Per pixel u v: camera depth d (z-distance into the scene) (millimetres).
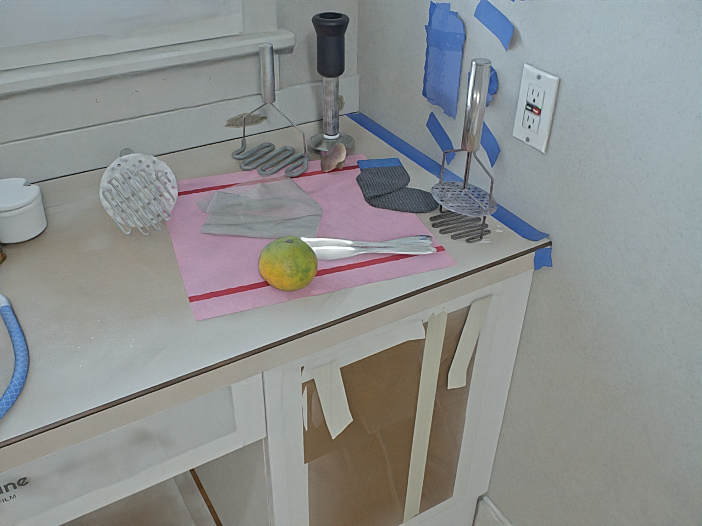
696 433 932
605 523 1150
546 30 958
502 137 1099
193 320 889
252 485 1159
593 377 1075
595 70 905
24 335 860
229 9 1205
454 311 1060
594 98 920
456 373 1140
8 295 925
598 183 955
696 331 885
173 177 1058
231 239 1044
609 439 1083
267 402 947
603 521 1153
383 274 978
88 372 809
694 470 953
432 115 1242
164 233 1057
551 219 1055
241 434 950
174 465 912
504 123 1085
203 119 1286
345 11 1344
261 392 930
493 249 1037
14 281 951
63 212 1102
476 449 1329
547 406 1195
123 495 893
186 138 1287
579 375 1101
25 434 737
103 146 1213
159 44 1175
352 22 1364
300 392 968
